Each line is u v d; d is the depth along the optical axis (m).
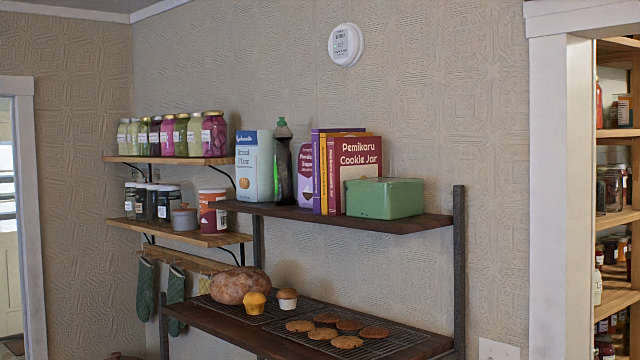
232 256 2.344
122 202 2.892
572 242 1.335
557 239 1.321
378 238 1.750
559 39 1.289
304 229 2.002
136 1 2.610
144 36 2.799
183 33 2.524
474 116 1.479
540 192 1.345
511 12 1.386
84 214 2.771
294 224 2.040
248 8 2.163
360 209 1.519
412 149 1.634
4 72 2.522
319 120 1.912
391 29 1.663
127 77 2.888
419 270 1.641
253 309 1.732
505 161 1.423
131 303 2.939
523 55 1.370
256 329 1.655
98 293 2.827
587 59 1.356
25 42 2.574
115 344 2.890
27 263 2.597
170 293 2.609
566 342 1.325
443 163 1.559
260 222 2.189
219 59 2.327
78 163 2.745
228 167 2.326
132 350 2.950
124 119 2.722
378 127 1.723
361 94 1.765
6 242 5.488
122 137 2.716
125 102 2.885
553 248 1.330
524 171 1.387
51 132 2.661
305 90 1.954
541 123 1.333
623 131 1.747
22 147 2.568
